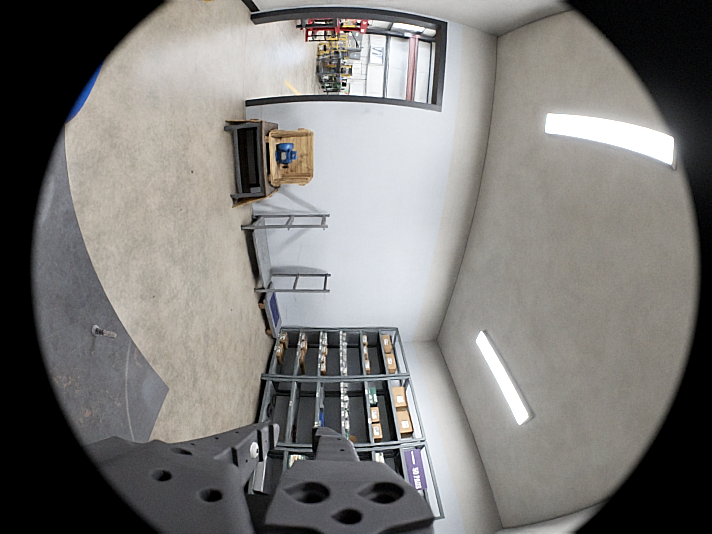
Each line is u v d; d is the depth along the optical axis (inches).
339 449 2.39
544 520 36.75
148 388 8.05
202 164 58.48
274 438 3.05
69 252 4.09
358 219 115.59
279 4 53.95
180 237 51.82
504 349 90.04
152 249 40.63
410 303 147.40
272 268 125.62
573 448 42.08
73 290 4.30
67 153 13.08
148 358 36.67
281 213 110.00
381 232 120.34
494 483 74.19
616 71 22.89
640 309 31.55
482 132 95.38
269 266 119.53
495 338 97.60
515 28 53.46
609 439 30.45
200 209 61.00
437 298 147.43
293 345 154.83
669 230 22.46
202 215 62.52
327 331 148.42
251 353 103.12
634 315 33.28
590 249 49.19
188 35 30.70
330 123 90.33
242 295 96.79
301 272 128.64
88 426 3.40
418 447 96.14
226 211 79.19
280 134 73.83
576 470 36.79
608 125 32.85
